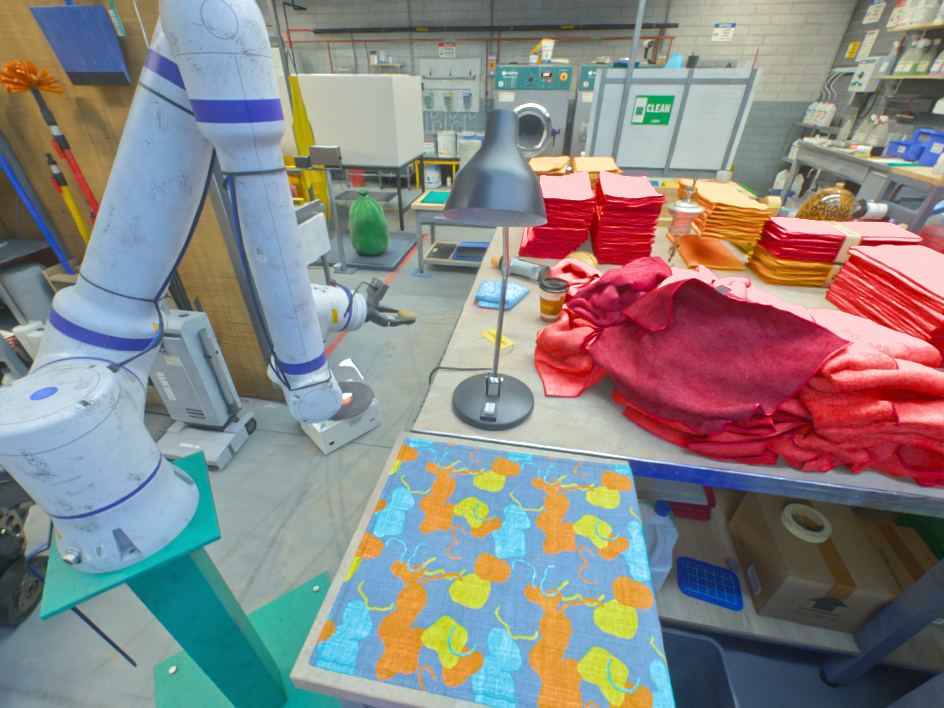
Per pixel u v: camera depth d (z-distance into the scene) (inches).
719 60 217.24
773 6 202.94
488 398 34.90
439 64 240.31
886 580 42.31
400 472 29.80
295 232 26.12
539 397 36.88
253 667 41.36
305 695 48.11
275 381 35.78
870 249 48.65
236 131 21.34
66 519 24.23
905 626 40.48
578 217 60.40
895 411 25.88
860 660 44.99
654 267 42.04
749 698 48.33
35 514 68.46
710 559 53.17
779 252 54.99
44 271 74.64
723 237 58.34
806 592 43.80
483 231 193.57
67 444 21.98
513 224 25.80
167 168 24.78
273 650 51.87
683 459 30.93
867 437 27.30
